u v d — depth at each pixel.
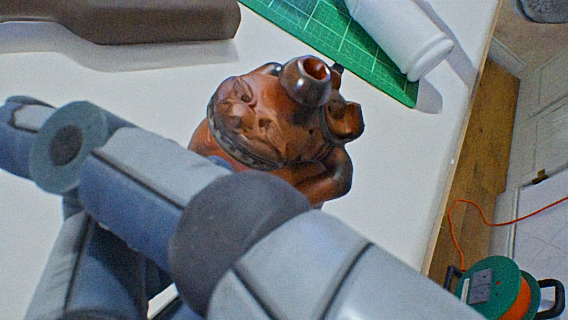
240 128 0.174
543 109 1.935
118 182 0.056
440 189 0.418
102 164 0.058
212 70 0.364
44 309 0.052
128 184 0.055
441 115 0.492
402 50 0.458
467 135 1.856
